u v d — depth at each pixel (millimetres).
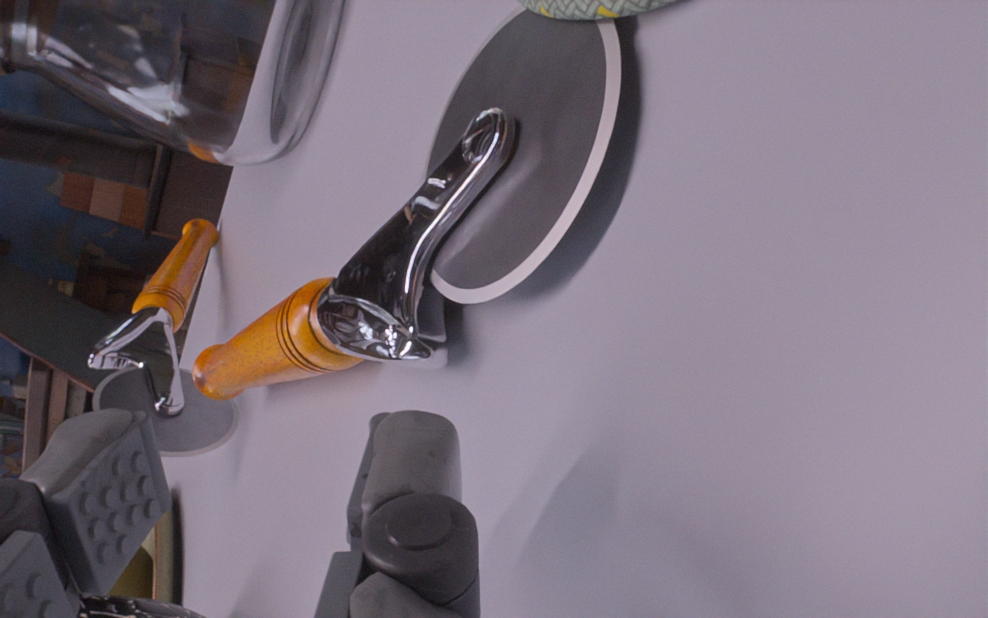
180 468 445
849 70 76
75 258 3017
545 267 122
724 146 91
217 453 347
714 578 81
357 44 248
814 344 75
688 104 98
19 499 77
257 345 196
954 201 64
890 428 66
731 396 84
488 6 160
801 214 79
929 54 67
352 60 251
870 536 66
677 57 102
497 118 125
